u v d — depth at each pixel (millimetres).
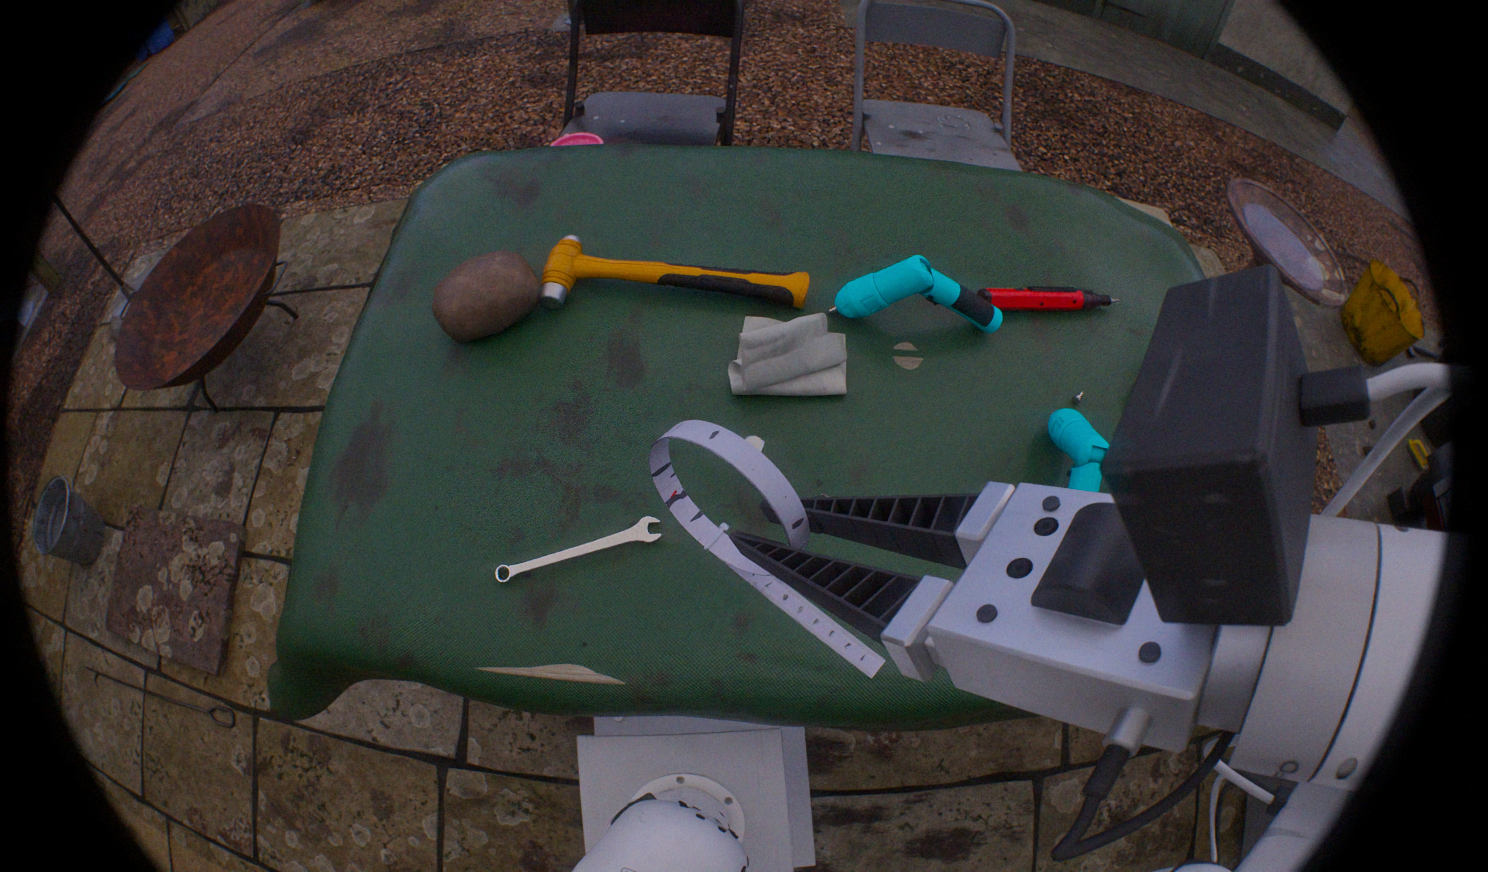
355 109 2245
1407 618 72
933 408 691
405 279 766
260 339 1644
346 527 604
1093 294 745
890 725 595
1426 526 1343
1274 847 162
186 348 1422
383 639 557
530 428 677
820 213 826
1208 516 84
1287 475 79
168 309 1444
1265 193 1163
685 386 700
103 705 1068
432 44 2516
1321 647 89
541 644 573
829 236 806
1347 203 2293
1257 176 2210
